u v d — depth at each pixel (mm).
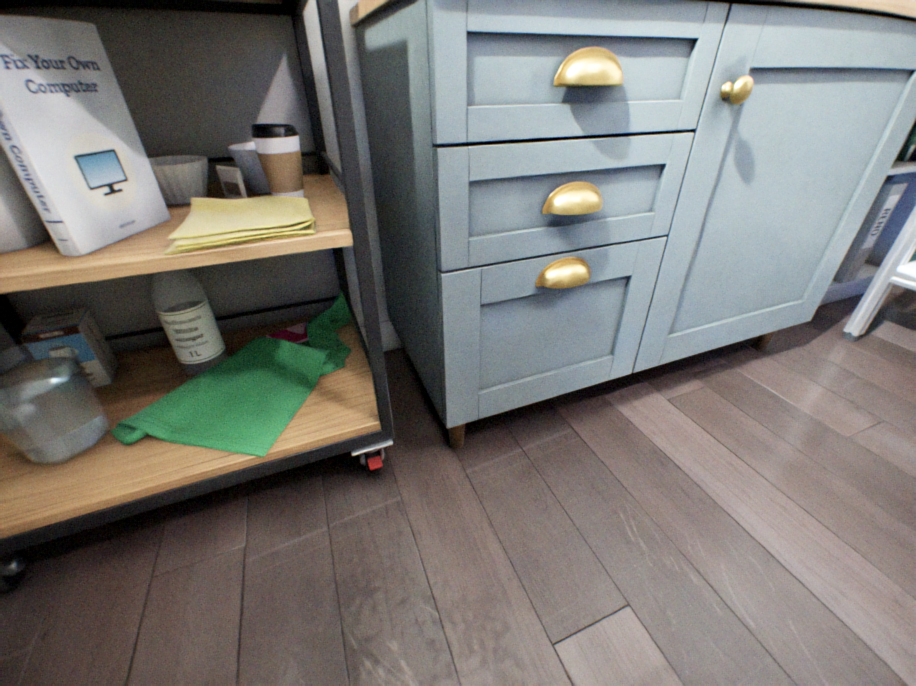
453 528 674
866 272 1344
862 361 1060
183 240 457
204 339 760
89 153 449
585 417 892
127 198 496
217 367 764
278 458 635
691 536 659
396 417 898
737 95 563
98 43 455
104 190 467
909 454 800
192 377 782
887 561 625
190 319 730
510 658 523
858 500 714
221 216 532
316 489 742
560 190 562
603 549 642
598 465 781
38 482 582
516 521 684
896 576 606
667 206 654
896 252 1018
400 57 530
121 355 848
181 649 536
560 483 748
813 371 1025
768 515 690
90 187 451
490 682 502
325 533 669
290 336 871
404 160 613
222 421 674
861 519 684
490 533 666
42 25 398
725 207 717
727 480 749
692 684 501
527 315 665
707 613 565
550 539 657
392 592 591
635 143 574
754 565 620
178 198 629
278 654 530
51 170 412
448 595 587
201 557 638
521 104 495
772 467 774
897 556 631
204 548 650
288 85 759
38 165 401
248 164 659
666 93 562
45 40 402
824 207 825
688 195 659
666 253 706
